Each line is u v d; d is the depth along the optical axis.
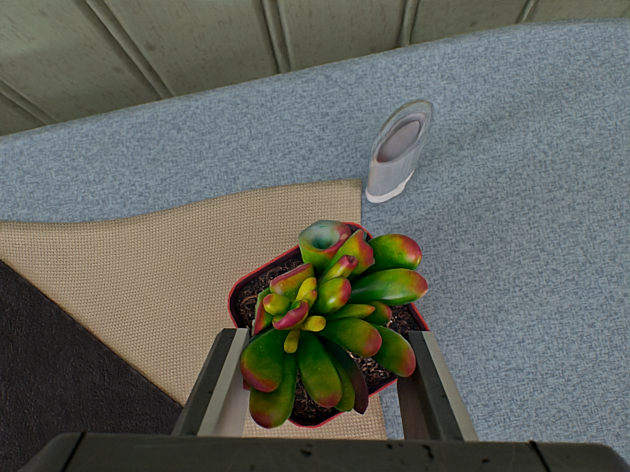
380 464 0.081
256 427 0.231
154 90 0.351
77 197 0.254
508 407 0.227
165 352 0.239
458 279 0.237
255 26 0.300
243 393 0.141
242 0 0.276
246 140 0.255
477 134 0.248
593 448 0.084
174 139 0.257
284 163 0.251
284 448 0.084
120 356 0.239
